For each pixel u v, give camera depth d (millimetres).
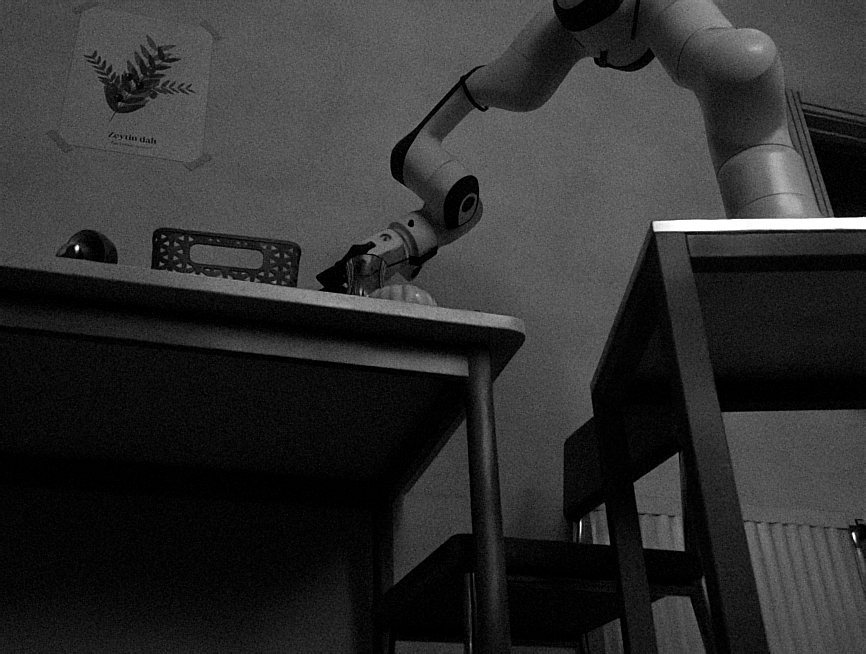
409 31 2452
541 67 1560
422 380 1363
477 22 2548
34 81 2031
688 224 973
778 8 3006
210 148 2082
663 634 1725
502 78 1584
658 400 1264
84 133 2002
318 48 2326
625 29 1468
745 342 1181
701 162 2538
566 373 2068
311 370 1324
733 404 1268
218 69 2199
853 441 2216
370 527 1764
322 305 1176
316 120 2211
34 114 1990
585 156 2418
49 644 1511
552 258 2218
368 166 2190
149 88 2112
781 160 1195
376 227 2110
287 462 1620
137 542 1627
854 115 2827
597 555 1255
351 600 1687
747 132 1272
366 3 2456
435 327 1230
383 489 1676
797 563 1887
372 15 2440
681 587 1288
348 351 1214
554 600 1368
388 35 2422
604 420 1246
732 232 972
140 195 1970
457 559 1192
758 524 1909
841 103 2827
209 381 1344
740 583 790
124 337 1133
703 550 824
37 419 1437
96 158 1982
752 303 1098
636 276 1041
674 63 1354
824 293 1084
